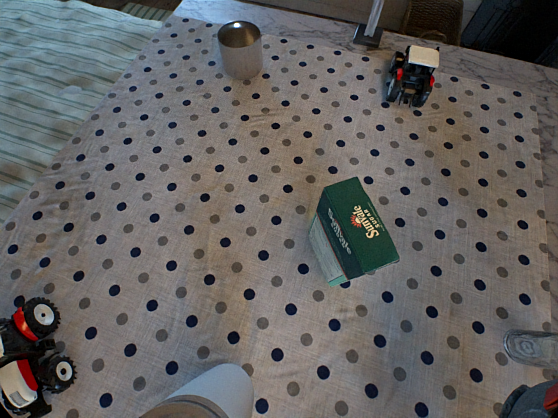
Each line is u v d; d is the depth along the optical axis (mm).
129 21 1183
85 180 457
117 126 505
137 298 378
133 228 421
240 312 370
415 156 473
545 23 1314
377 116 510
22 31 1163
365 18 1999
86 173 463
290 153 477
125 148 484
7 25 1175
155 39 607
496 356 346
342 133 494
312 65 568
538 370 339
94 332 361
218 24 627
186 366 344
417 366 343
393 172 460
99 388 334
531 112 514
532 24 1430
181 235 416
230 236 415
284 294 380
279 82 548
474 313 368
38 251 407
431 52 454
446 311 369
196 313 370
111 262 399
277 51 587
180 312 371
